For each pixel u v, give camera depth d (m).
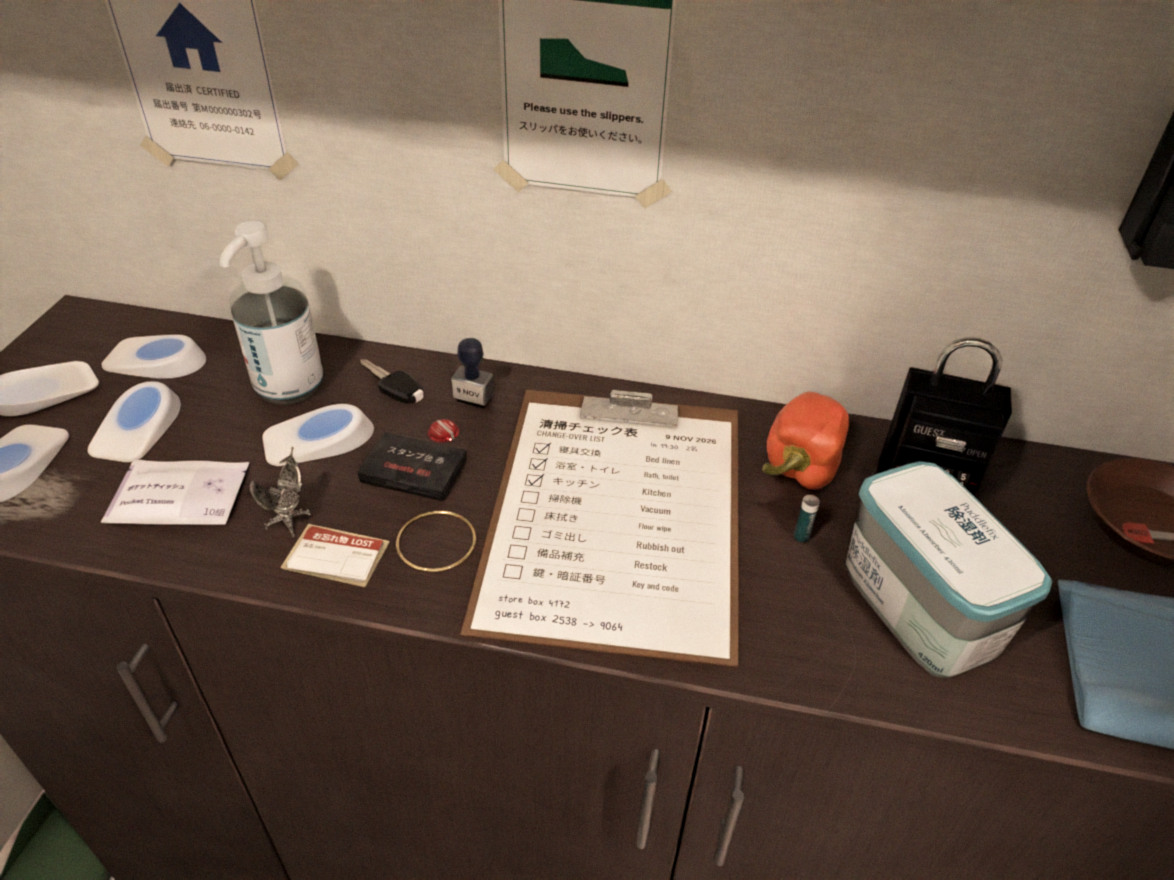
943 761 0.724
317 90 0.849
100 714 0.993
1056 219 0.786
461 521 0.837
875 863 0.856
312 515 0.838
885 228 0.824
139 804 1.146
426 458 0.877
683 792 0.843
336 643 0.796
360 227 0.940
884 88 0.745
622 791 0.865
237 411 0.940
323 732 0.912
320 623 0.764
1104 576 0.809
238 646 0.834
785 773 0.784
